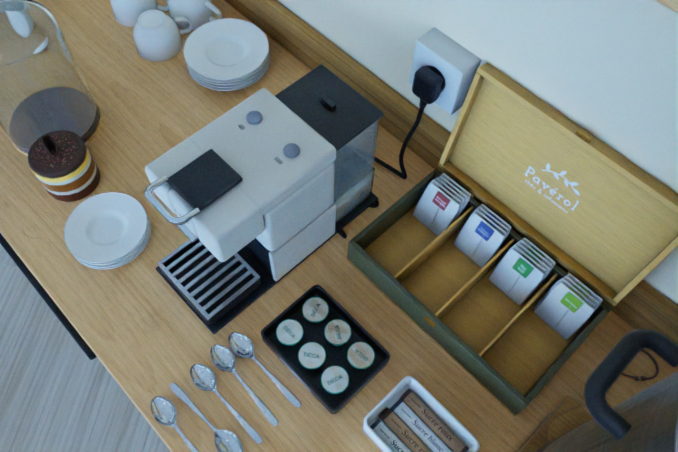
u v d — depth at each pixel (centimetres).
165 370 81.5
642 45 60.4
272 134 73.5
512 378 81.3
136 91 106.2
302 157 71.9
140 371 81.3
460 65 77.9
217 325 83.6
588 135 72.0
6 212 93.3
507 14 70.8
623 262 78.0
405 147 94.1
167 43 107.8
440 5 78.0
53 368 171.8
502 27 72.5
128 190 95.8
